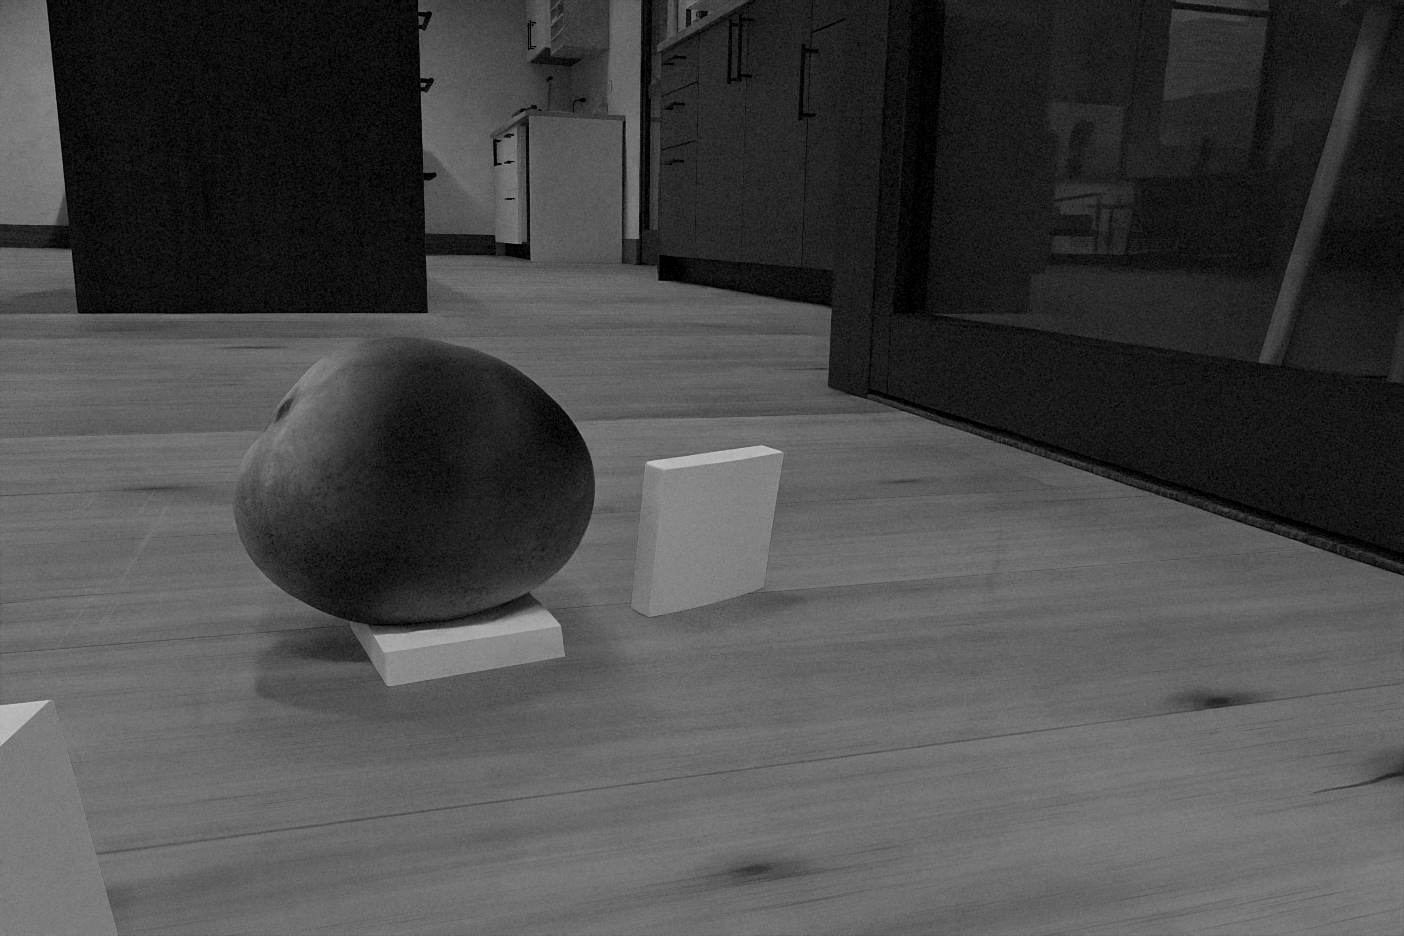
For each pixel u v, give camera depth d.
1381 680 0.465
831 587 0.573
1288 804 0.360
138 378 1.288
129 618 0.505
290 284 2.301
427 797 0.352
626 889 0.305
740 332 2.095
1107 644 0.500
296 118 2.237
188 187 2.205
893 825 0.341
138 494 0.737
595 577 0.581
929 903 0.301
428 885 0.305
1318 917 0.299
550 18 7.404
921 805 0.354
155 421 1.010
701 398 1.231
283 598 0.537
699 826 0.338
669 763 0.378
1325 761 0.391
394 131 2.297
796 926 0.290
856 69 1.237
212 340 1.732
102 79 2.121
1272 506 0.701
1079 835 0.338
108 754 0.375
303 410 0.421
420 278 2.376
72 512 0.687
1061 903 0.303
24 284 3.144
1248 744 0.403
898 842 0.332
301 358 1.521
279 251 2.281
